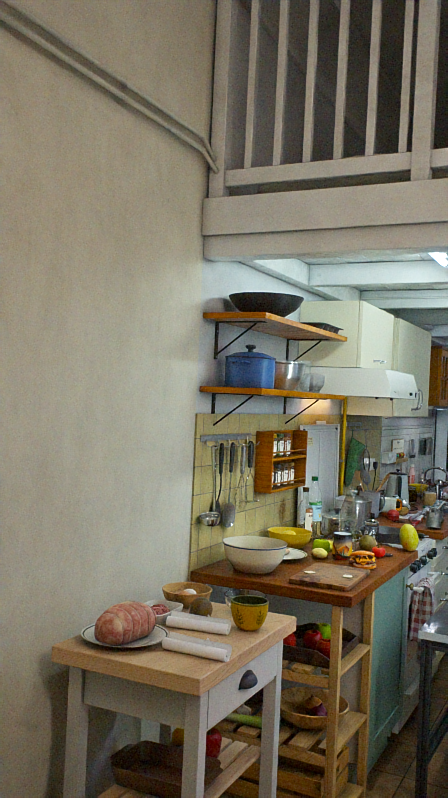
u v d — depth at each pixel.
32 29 2.050
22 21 2.015
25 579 2.115
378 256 3.510
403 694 3.709
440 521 4.246
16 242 2.027
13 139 2.002
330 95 4.101
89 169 2.293
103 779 2.495
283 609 3.257
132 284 2.523
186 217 2.821
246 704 3.093
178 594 2.526
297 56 3.665
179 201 2.772
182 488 2.879
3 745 2.066
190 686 1.940
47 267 2.142
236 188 3.181
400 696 3.568
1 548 2.025
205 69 2.903
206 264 2.975
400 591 3.521
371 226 2.660
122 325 2.481
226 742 2.538
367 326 3.829
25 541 2.108
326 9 3.598
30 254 2.077
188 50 2.785
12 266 2.017
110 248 2.405
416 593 3.725
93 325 2.342
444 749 3.629
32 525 2.131
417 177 2.594
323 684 2.707
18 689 2.109
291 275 3.578
